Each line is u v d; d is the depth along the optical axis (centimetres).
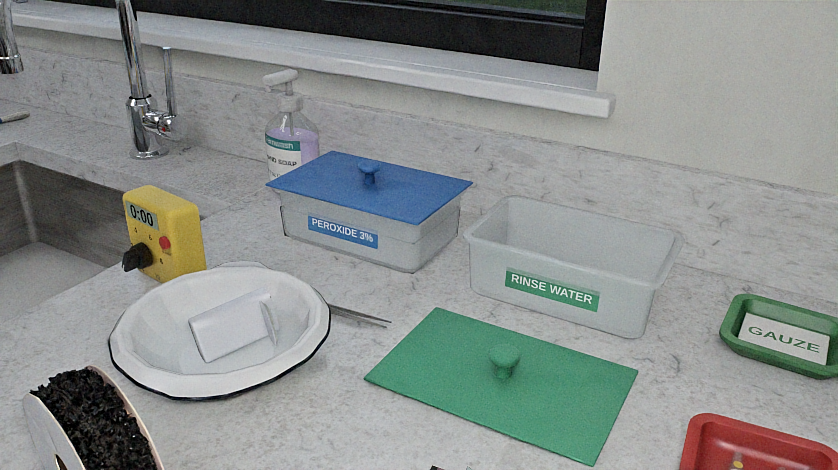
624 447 48.0
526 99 71.6
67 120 110.7
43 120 110.7
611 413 50.1
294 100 80.1
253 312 55.1
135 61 90.7
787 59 60.6
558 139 74.5
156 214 61.7
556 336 59.7
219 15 101.9
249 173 91.4
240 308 54.5
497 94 73.0
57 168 98.9
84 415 36.7
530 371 54.3
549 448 47.0
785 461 45.9
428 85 76.7
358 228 68.9
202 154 97.5
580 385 52.9
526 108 74.9
